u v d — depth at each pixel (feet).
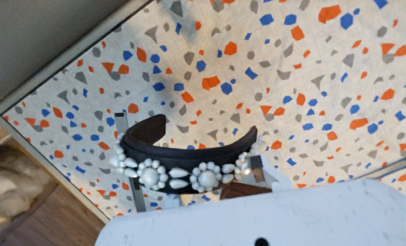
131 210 1.723
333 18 1.064
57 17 1.054
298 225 0.366
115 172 1.552
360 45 1.115
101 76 1.237
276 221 0.385
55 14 1.017
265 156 0.557
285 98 1.258
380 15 1.051
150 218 0.494
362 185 0.379
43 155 1.506
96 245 0.491
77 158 1.507
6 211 3.500
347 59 1.148
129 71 1.218
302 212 0.380
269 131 1.359
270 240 0.364
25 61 1.315
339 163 1.450
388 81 1.193
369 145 1.380
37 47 1.234
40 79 1.260
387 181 1.505
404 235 0.297
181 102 1.292
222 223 0.420
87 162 1.520
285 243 0.352
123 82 1.248
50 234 5.574
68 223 5.357
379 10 1.042
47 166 1.553
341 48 1.125
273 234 0.369
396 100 1.240
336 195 0.382
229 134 1.379
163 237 0.443
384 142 1.367
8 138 4.001
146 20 1.097
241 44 1.133
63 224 5.380
